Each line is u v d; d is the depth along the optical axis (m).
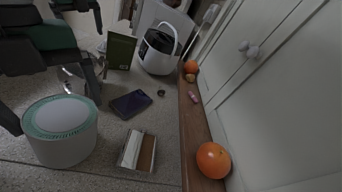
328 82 0.192
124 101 0.417
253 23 0.399
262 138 0.254
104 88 0.440
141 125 0.396
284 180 0.201
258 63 0.318
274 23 0.314
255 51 0.304
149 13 0.693
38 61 0.130
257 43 0.344
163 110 0.490
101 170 0.270
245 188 0.250
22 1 0.118
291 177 0.195
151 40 0.532
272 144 0.234
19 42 0.115
